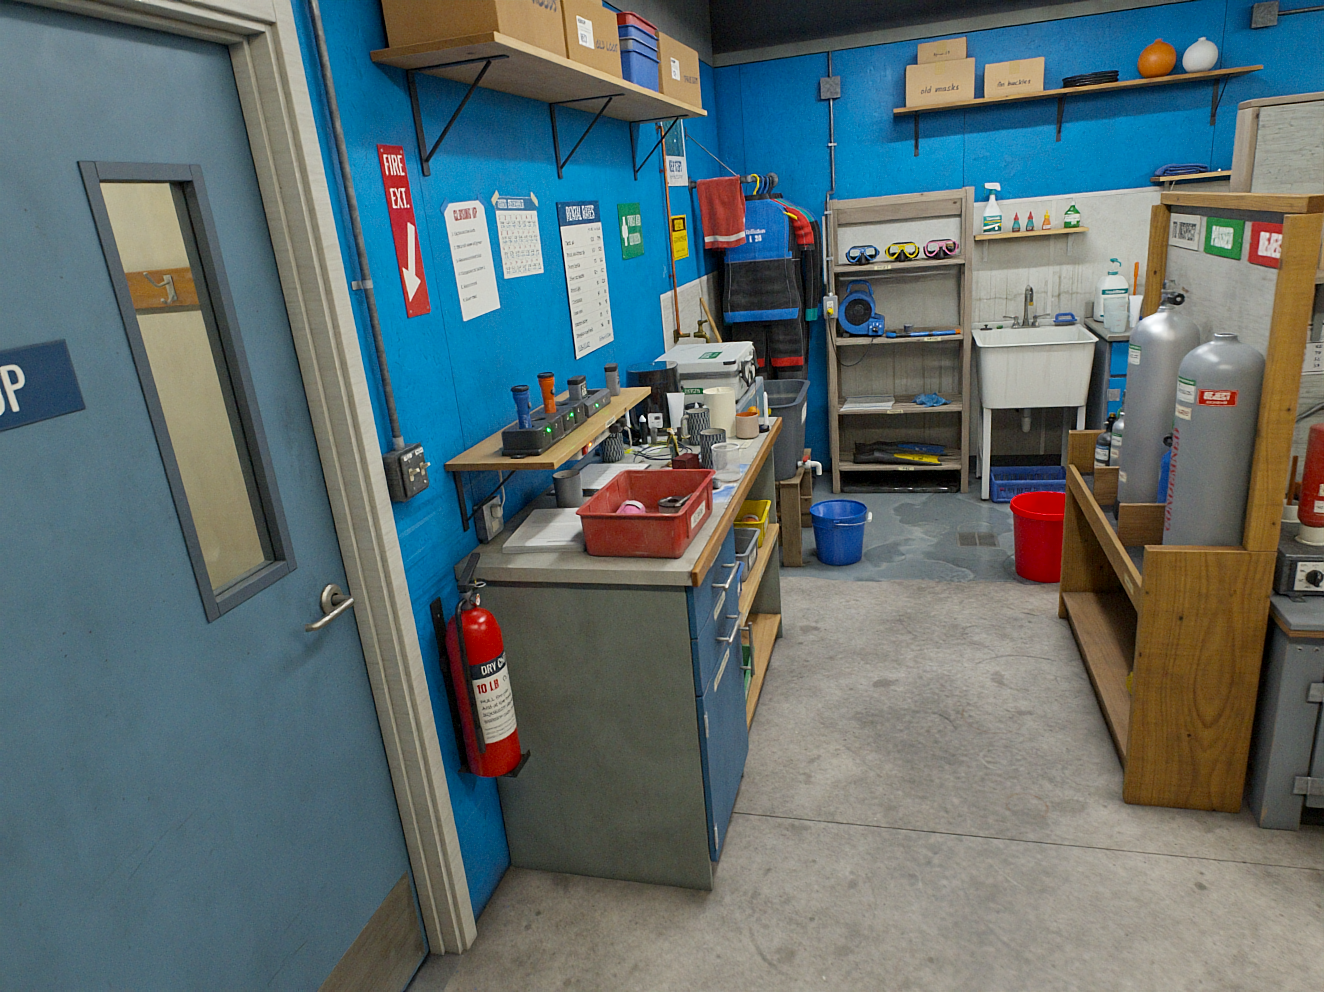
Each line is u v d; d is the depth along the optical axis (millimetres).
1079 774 2577
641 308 3628
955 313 5079
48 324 1203
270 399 1622
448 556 2100
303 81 1574
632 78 2666
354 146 1746
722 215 4424
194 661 1448
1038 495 3943
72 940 1236
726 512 2308
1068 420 4976
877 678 3185
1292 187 2339
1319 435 2137
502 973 2082
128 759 1325
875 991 1942
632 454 2950
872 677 3195
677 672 2076
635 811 2248
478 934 2204
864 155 4931
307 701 1720
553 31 2053
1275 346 1979
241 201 1553
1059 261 4850
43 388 1193
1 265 1141
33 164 1183
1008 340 4933
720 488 2506
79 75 1249
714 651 2209
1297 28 4250
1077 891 2159
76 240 1244
